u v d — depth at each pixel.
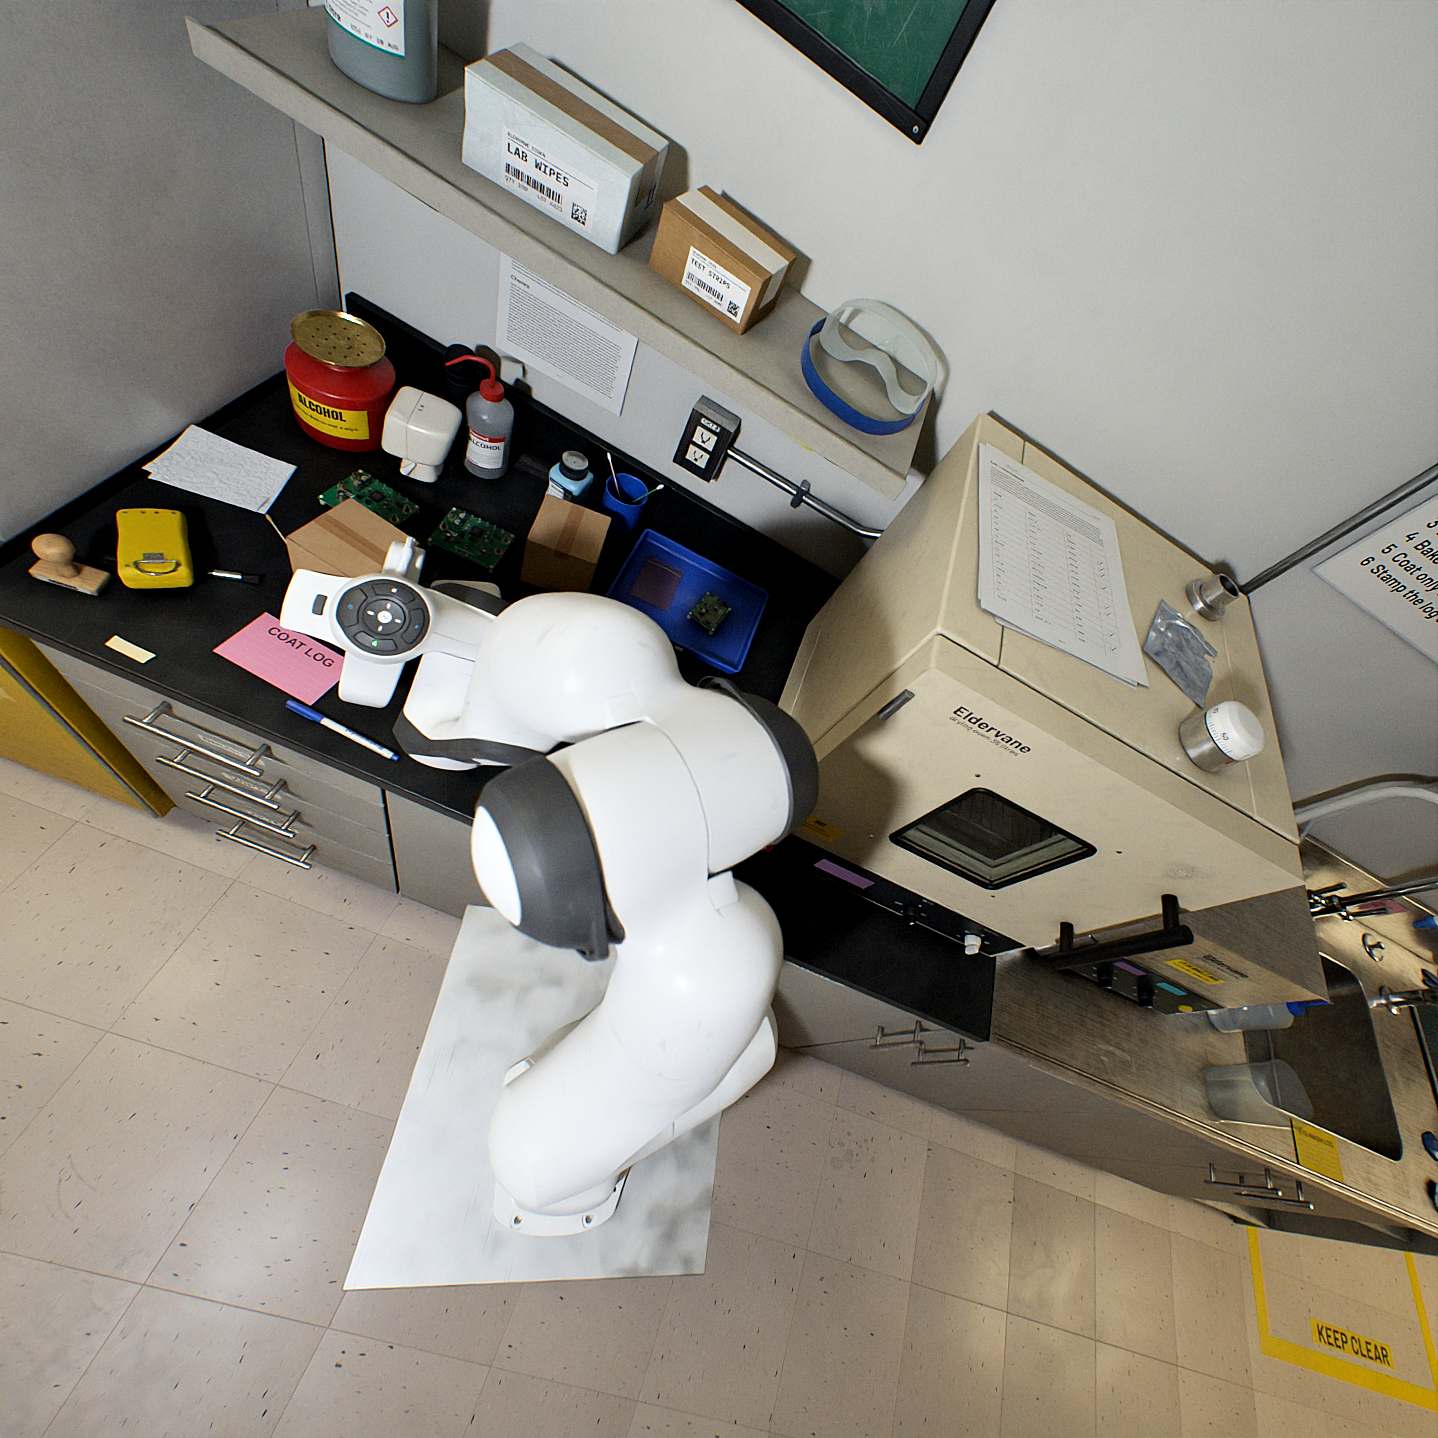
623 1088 0.459
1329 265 0.740
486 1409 1.233
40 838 1.315
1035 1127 1.660
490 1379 1.253
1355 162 0.673
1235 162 0.695
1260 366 0.832
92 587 0.779
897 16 0.672
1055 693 0.657
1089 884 0.829
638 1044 0.410
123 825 1.380
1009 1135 1.955
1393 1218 1.317
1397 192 0.682
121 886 1.336
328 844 1.255
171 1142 1.209
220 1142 1.236
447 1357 1.241
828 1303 1.555
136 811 1.400
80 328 0.734
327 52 0.682
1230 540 1.020
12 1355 1.033
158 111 0.698
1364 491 0.916
